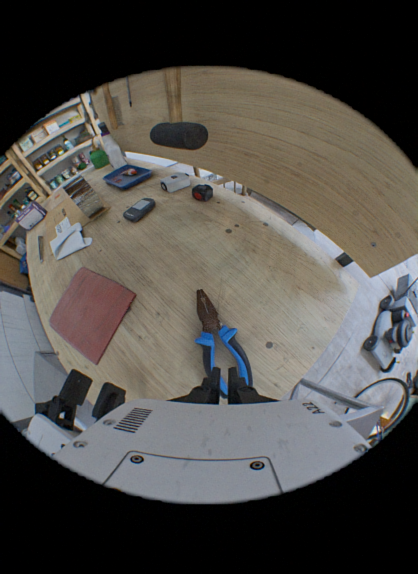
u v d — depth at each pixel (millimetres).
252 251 265
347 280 241
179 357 209
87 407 238
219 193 324
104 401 85
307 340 209
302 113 73
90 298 236
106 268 263
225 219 292
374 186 94
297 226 1102
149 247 274
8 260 989
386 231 122
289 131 115
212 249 268
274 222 289
